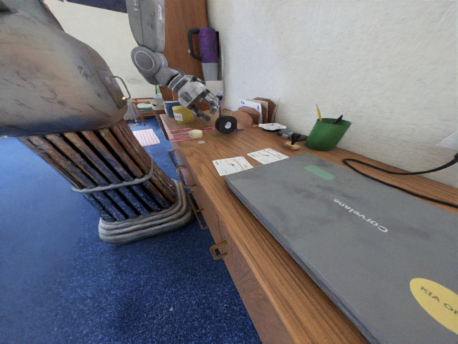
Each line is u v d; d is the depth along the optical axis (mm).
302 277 151
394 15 268
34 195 1215
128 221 768
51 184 1340
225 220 213
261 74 607
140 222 784
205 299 638
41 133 396
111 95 426
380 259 140
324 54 387
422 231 164
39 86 311
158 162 1678
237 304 623
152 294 654
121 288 673
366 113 356
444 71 246
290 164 293
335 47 361
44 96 325
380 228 168
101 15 2198
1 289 673
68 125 386
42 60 290
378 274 129
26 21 267
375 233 163
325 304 133
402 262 137
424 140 292
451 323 103
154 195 729
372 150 372
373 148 369
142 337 545
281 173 265
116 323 577
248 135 524
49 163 479
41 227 952
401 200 206
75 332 557
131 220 770
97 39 2342
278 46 493
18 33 261
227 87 886
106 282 693
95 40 2341
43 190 1269
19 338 545
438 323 103
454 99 247
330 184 237
